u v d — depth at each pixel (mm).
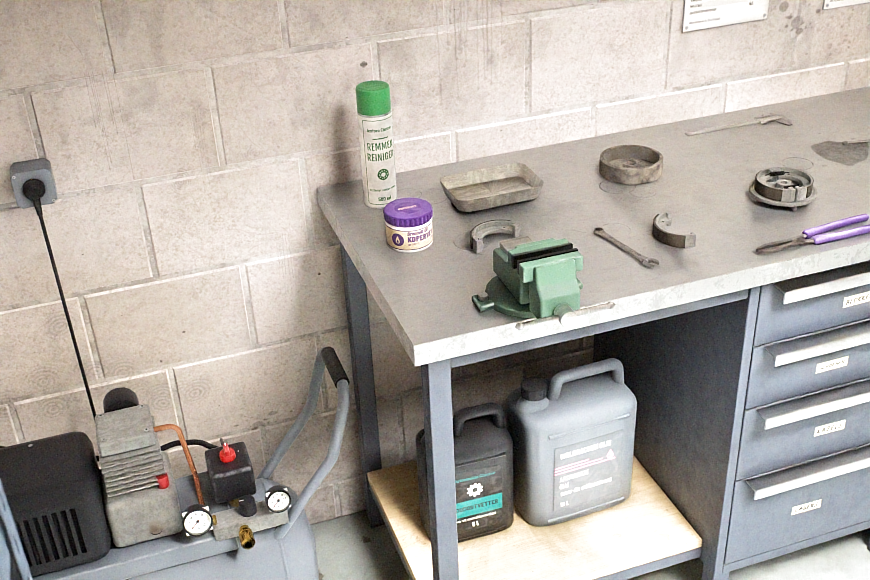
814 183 2061
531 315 1687
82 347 2146
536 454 2174
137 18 1877
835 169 2111
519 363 2553
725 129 2307
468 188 2077
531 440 2161
